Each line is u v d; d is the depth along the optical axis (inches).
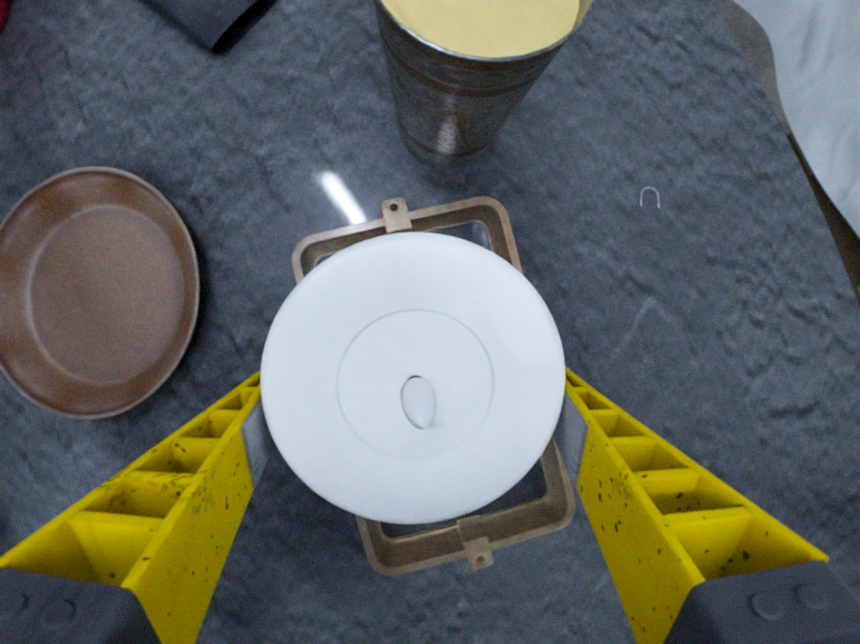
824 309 11.62
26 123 10.03
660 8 11.46
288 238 10.52
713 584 2.21
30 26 10.07
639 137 11.28
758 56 48.66
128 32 10.31
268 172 10.52
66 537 2.49
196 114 10.41
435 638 10.54
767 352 11.42
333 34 10.73
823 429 11.53
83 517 2.54
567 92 11.16
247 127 10.51
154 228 10.11
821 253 11.66
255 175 10.50
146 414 10.15
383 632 10.44
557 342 4.28
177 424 10.20
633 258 11.17
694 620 2.17
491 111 7.40
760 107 11.63
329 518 10.43
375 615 10.44
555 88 11.13
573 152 11.12
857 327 11.72
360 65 10.76
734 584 2.19
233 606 10.17
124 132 10.26
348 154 10.68
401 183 10.76
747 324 11.39
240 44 10.54
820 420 11.53
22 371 9.25
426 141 9.22
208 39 9.83
